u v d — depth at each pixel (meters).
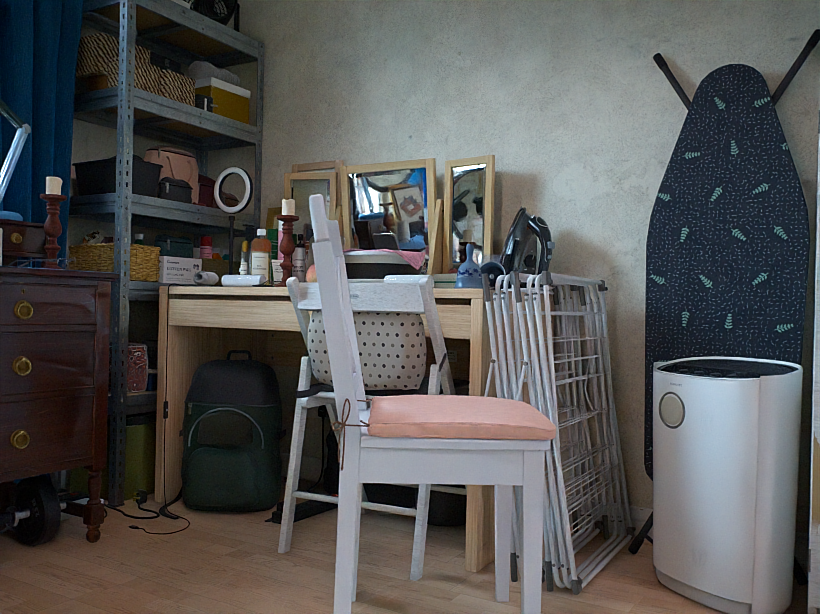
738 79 2.127
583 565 1.993
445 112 2.690
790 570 1.723
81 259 2.651
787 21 2.131
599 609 1.748
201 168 3.280
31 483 2.087
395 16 2.804
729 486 1.713
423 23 2.742
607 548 2.127
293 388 3.030
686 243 2.143
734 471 1.706
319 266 1.402
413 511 1.948
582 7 2.437
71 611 1.665
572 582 1.804
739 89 2.122
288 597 1.775
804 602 1.821
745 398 1.692
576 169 2.441
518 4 2.552
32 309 1.941
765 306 2.018
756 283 2.037
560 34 2.474
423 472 1.411
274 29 3.106
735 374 1.781
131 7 2.733
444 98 2.693
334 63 2.946
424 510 1.931
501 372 1.935
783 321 1.992
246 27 3.185
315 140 2.989
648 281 2.184
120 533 2.233
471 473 1.414
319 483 2.923
